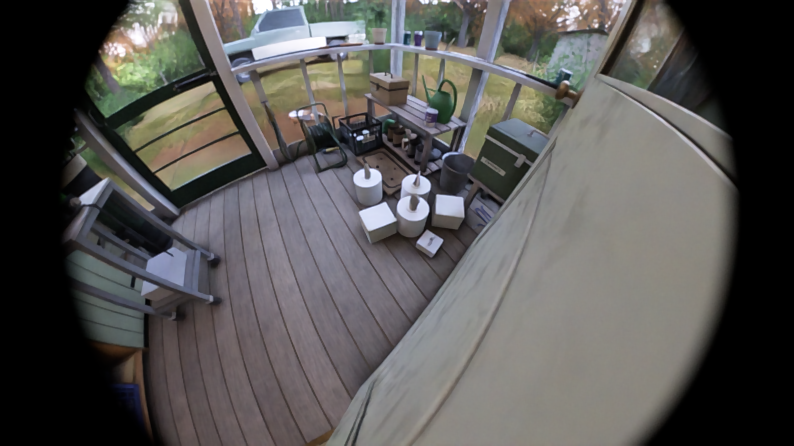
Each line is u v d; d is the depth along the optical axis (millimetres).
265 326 768
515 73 778
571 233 110
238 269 939
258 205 1264
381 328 819
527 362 70
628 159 78
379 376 487
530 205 297
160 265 592
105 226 553
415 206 1067
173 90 712
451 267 1034
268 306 832
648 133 64
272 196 1328
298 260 1014
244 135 1239
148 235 800
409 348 437
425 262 1050
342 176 1500
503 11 713
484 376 92
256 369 635
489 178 959
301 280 941
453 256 1080
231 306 804
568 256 98
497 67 832
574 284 77
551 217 164
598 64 248
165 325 646
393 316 856
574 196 136
